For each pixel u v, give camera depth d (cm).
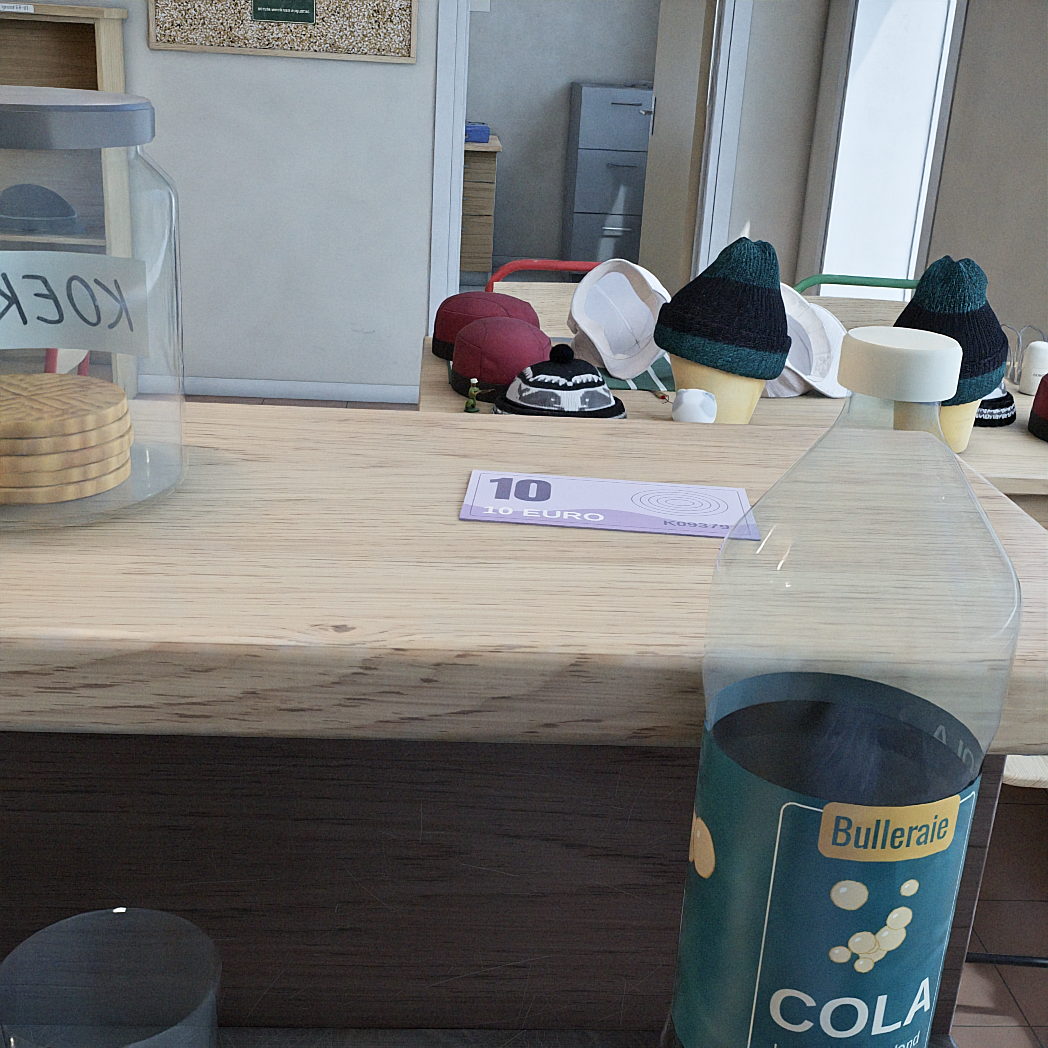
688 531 56.9
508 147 764.7
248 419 69.4
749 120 466.0
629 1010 58.5
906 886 38.8
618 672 46.1
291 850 54.8
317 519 56.1
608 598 49.9
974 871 56.9
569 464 65.2
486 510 58.0
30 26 443.5
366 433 68.2
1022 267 296.3
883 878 38.5
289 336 484.2
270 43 448.4
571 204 731.8
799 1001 40.2
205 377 487.8
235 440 65.8
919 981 40.7
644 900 56.5
